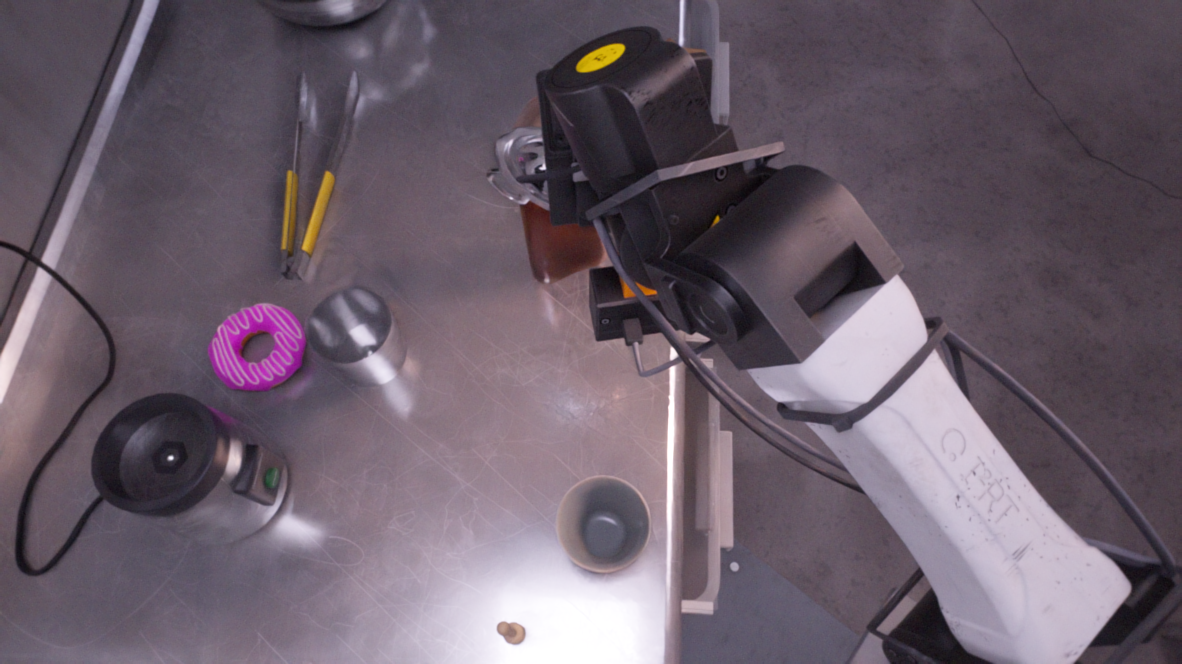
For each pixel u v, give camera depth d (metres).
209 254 0.908
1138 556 0.345
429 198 0.934
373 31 1.045
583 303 0.872
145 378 0.846
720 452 1.033
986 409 1.734
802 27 2.206
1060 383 1.756
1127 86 2.092
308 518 0.780
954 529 0.320
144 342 0.864
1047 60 2.135
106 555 0.770
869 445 0.323
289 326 0.833
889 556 1.610
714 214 0.348
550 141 0.458
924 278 1.872
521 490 0.787
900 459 0.316
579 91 0.317
